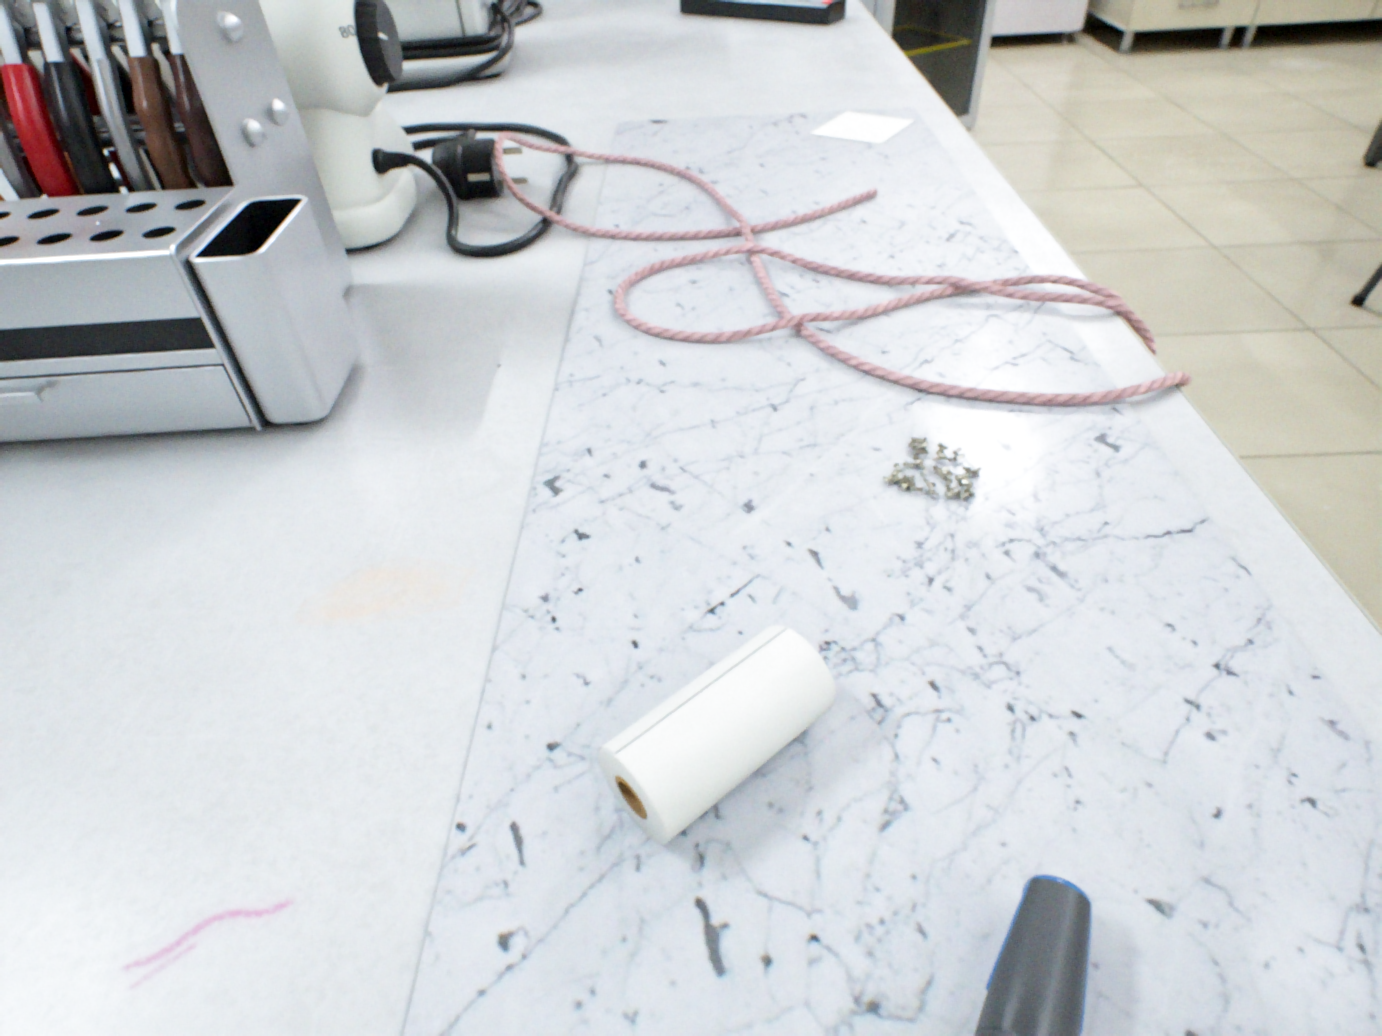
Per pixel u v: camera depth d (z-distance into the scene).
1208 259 2.121
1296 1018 0.165
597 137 0.630
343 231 0.469
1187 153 2.717
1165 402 0.331
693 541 0.280
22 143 0.333
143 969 0.183
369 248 0.486
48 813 0.214
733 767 0.193
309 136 0.449
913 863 0.192
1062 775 0.208
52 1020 0.176
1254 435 1.553
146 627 0.262
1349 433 1.545
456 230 0.481
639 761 0.185
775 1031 0.168
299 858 0.201
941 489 0.294
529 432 0.335
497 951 0.182
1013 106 3.197
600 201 0.524
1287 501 1.410
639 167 0.570
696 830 0.201
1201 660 0.233
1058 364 0.354
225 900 0.194
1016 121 3.055
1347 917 0.179
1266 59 3.546
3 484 0.324
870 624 0.248
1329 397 1.635
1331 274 2.028
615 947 0.181
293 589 0.272
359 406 0.356
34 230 0.310
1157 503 0.283
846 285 0.419
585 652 0.245
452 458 0.324
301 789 0.216
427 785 0.215
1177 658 0.234
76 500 0.314
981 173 0.534
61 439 0.347
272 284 0.303
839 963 0.177
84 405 0.328
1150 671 0.231
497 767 0.217
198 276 0.298
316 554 0.285
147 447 0.339
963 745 0.215
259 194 0.351
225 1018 0.175
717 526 0.285
